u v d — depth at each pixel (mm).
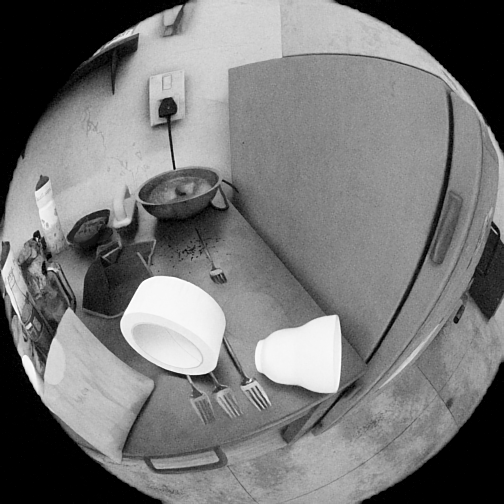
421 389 898
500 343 834
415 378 963
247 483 619
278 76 336
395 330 281
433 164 172
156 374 264
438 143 154
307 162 363
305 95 302
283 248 528
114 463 408
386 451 660
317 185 360
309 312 345
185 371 254
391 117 194
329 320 233
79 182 516
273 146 437
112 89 386
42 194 346
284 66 309
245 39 475
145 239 485
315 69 256
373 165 248
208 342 214
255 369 279
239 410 236
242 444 637
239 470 681
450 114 124
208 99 573
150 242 474
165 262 428
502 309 1109
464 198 148
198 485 576
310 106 304
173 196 619
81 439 132
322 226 381
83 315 322
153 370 268
